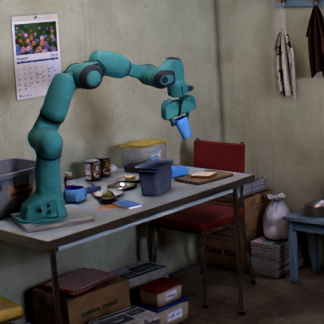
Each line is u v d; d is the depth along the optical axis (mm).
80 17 4491
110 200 3818
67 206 3736
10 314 3291
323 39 4812
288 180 5139
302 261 5059
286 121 5111
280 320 4226
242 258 4993
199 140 4946
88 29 4536
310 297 4529
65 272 4398
